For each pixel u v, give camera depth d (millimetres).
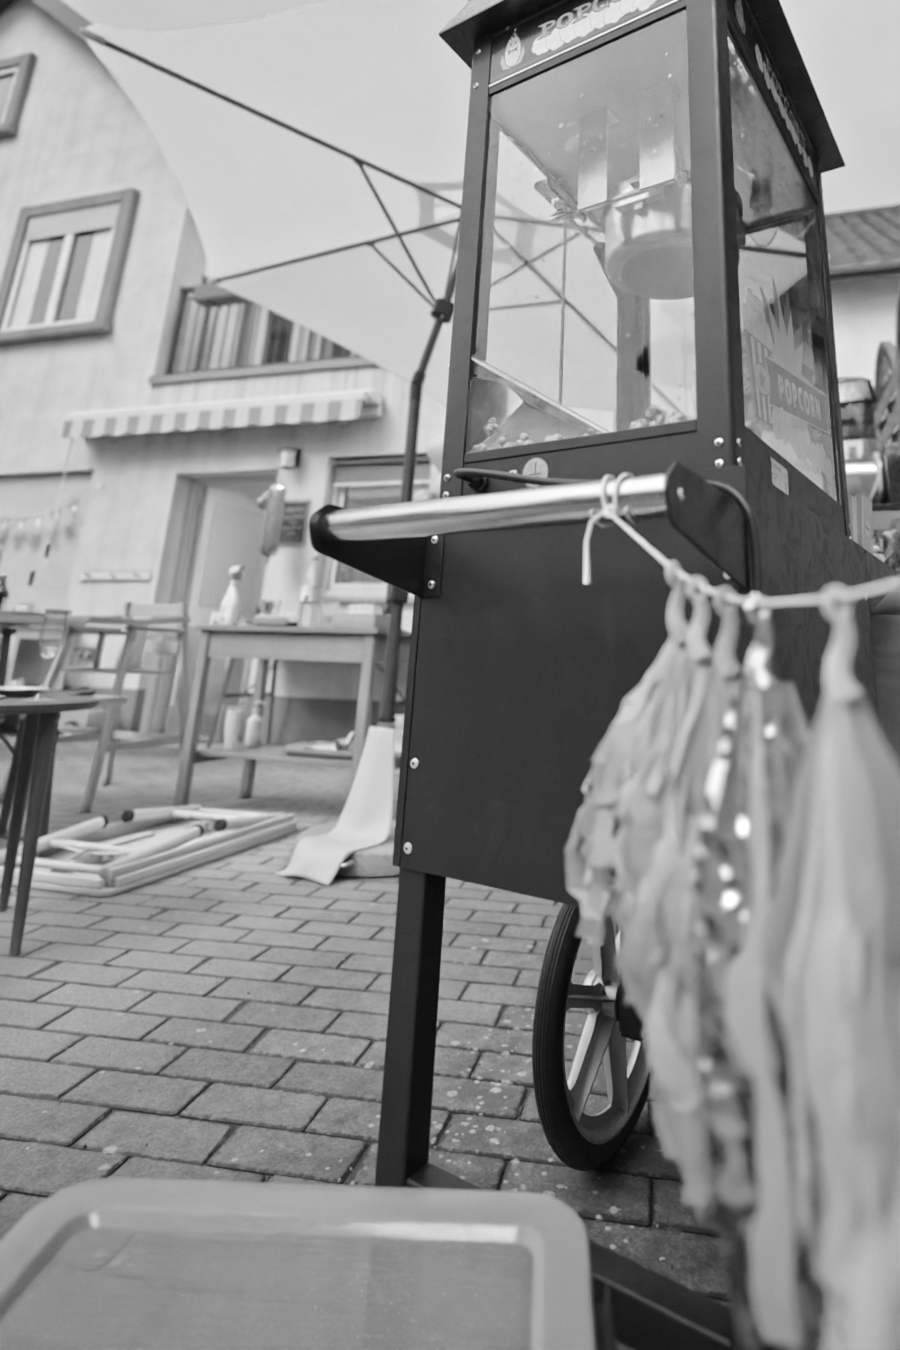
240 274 3830
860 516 1208
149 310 6992
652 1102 1179
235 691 5873
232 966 1632
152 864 2232
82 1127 1066
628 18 897
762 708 332
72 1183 954
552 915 2029
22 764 1987
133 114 7864
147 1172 978
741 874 301
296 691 5481
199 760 3267
